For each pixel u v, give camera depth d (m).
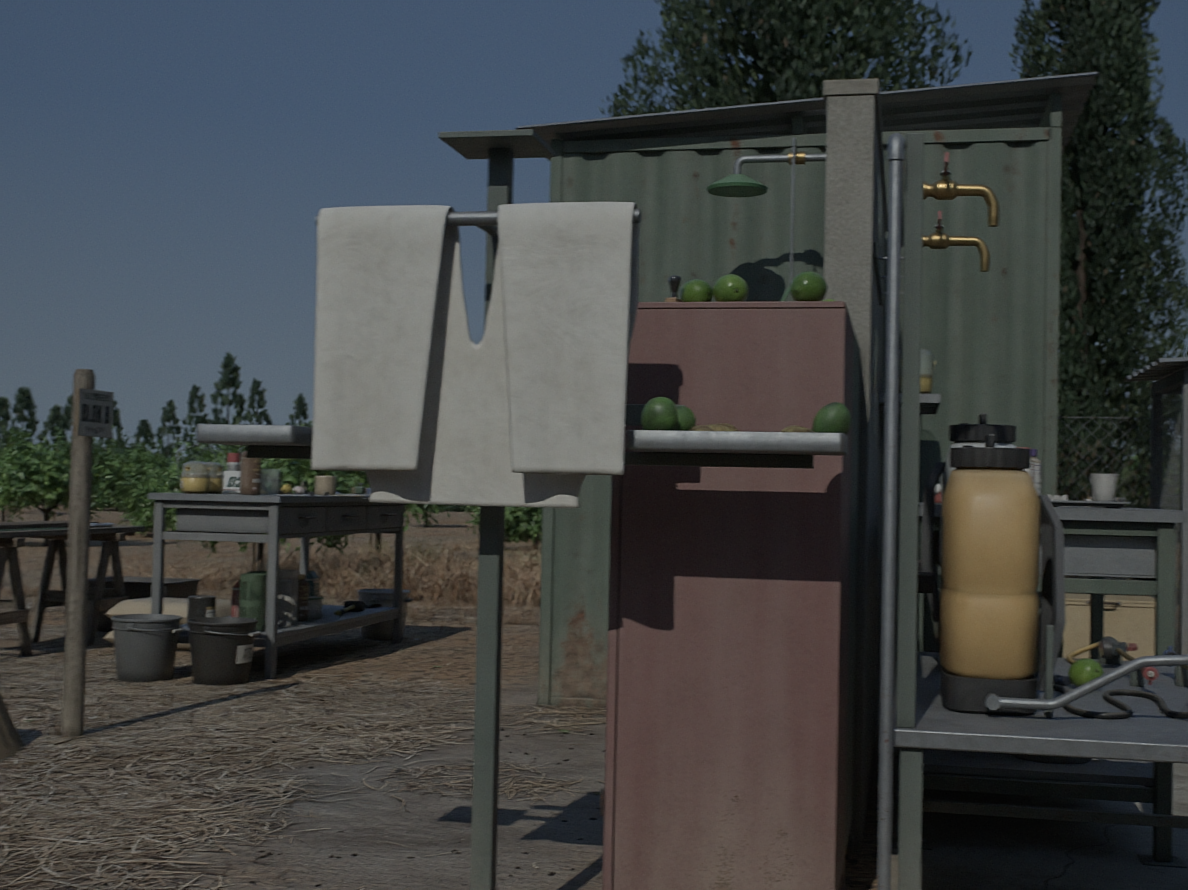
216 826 3.760
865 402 3.752
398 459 2.635
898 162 2.406
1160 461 7.561
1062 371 10.368
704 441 2.591
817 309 2.851
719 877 2.852
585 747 5.043
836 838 2.832
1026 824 4.006
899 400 4.912
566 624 5.986
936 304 5.727
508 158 2.804
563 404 2.598
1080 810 3.513
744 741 2.851
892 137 2.414
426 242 2.654
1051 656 2.571
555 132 6.069
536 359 2.599
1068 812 3.510
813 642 2.831
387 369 2.658
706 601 2.876
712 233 5.939
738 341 2.881
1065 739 2.359
